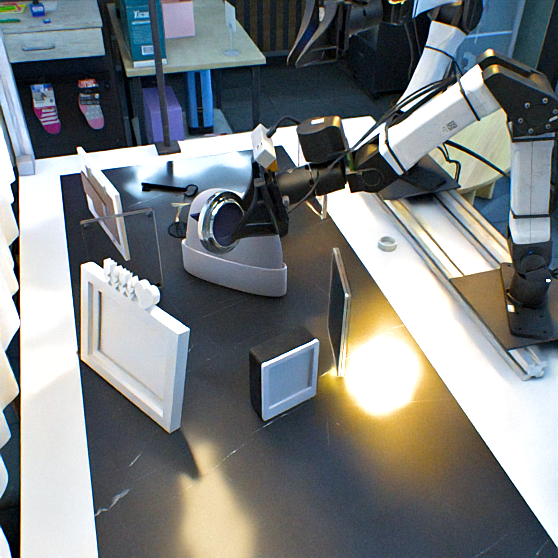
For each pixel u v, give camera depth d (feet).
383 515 2.933
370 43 12.326
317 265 4.372
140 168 5.383
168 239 4.594
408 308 4.042
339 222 4.787
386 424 3.332
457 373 3.618
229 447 3.213
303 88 13.455
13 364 7.285
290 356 3.162
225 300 4.082
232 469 3.114
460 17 4.455
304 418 3.357
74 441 3.239
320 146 3.319
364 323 3.926
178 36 8.478
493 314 3.776
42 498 2.992
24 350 3.730
